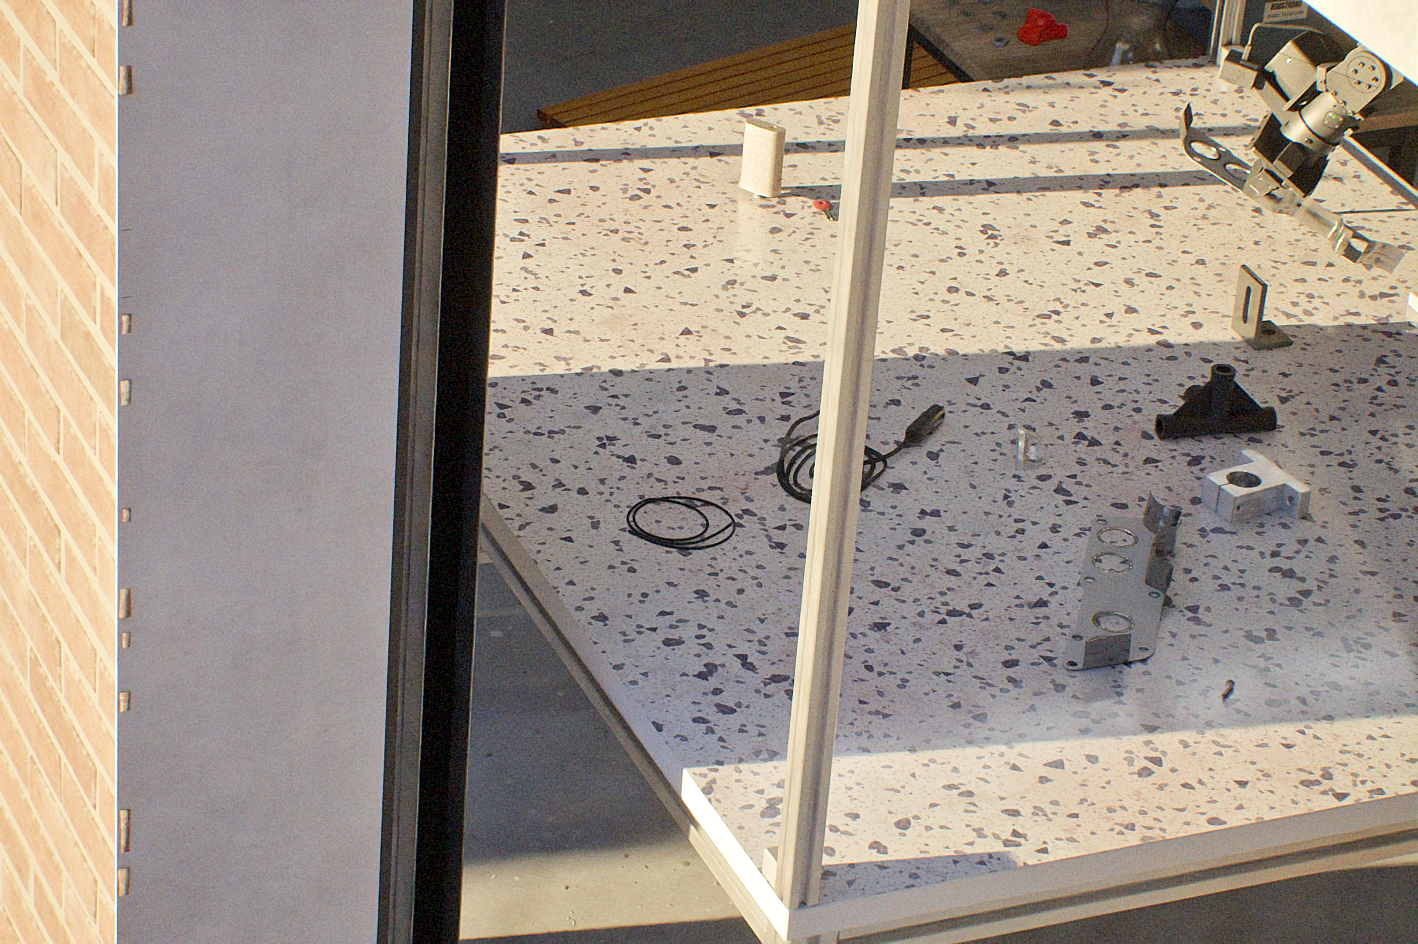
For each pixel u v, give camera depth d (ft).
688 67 22.967
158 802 12.198
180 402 11.565
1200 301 15.505
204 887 12.418
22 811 13.281
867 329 11.048
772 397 14.622
